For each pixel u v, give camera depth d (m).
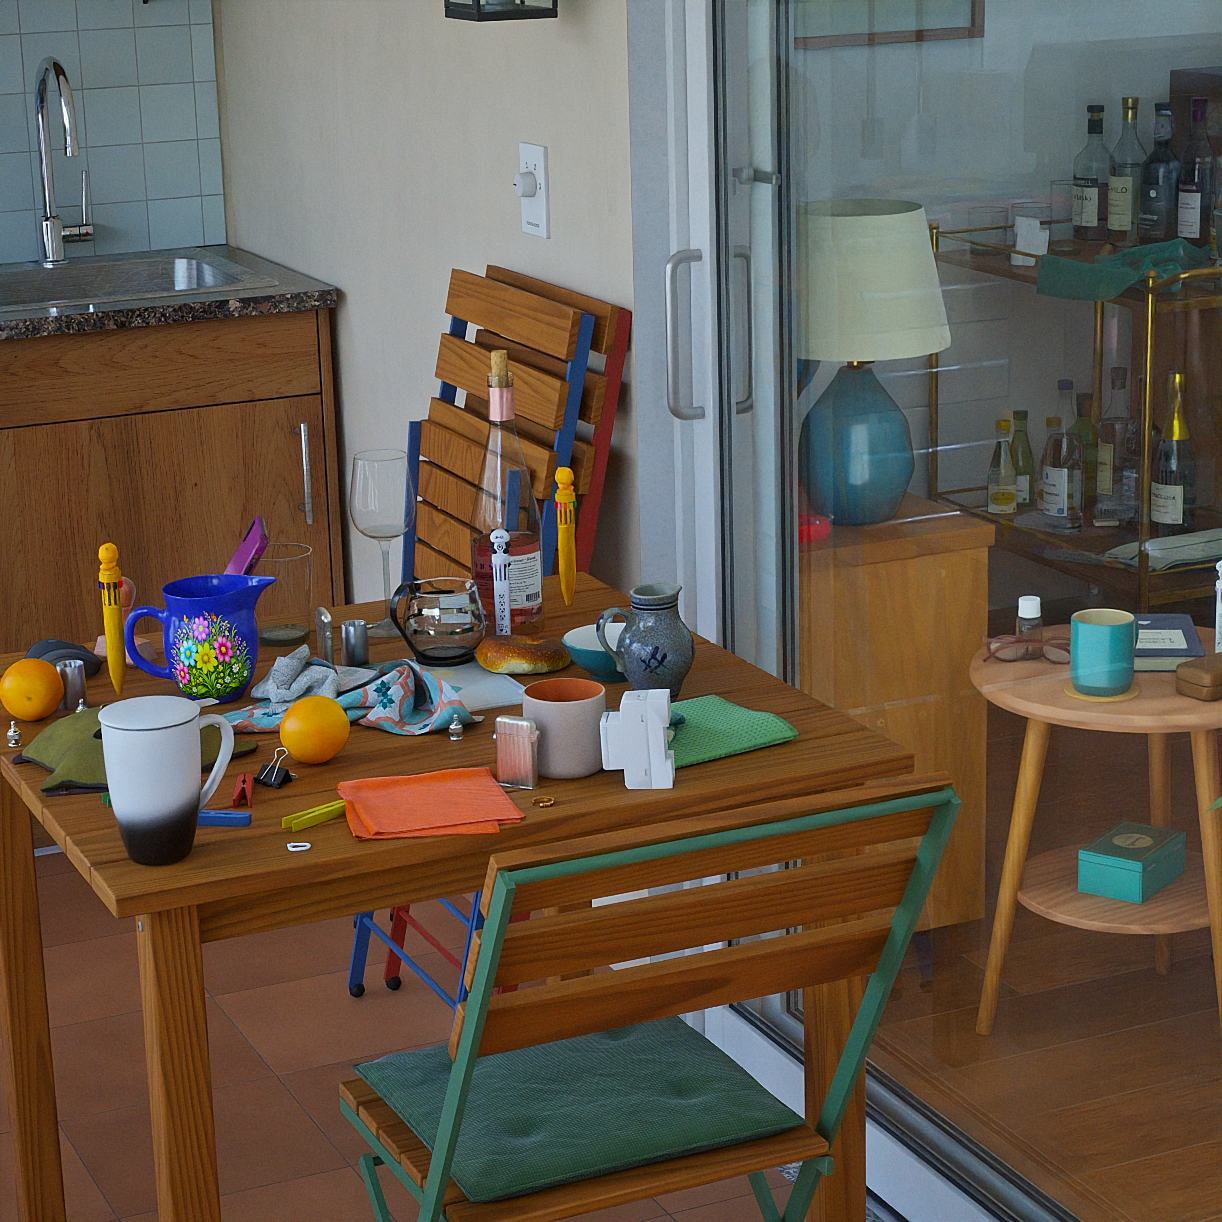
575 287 3.688
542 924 2.252
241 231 5.011
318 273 4.649
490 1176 2.479
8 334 4.314
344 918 4.341
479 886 2.642
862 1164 2.875
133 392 4.460
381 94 4.258
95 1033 3.949
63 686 2.913
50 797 2.678
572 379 3.524
